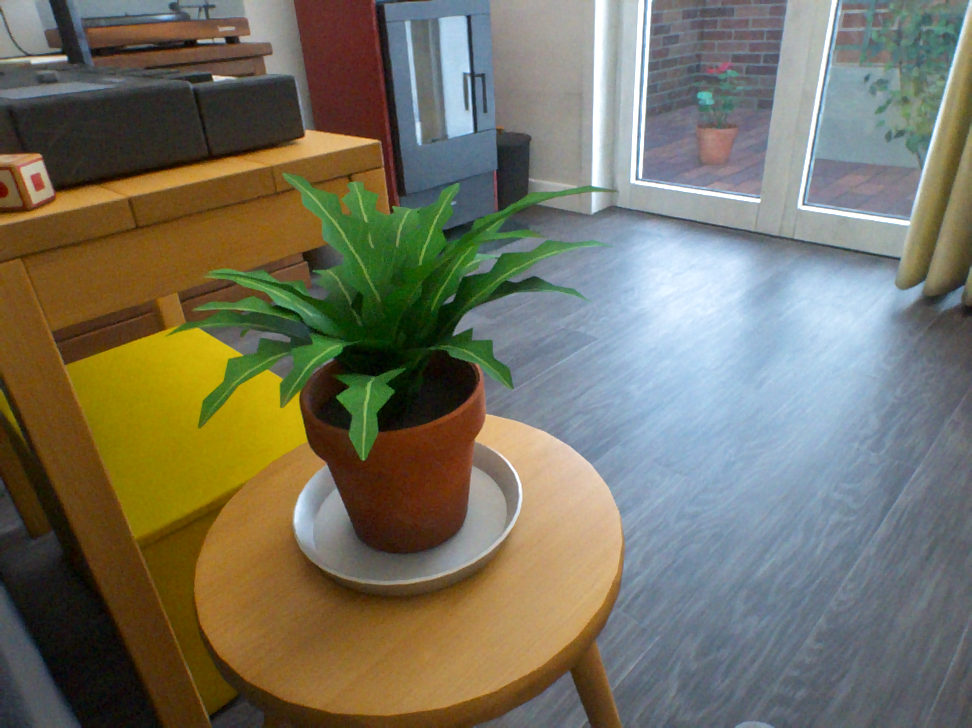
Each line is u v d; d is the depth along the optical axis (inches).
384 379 13.58
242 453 32.82
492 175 101.34
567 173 107.83
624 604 39.06
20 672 9.49
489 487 20.95
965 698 32.90
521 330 71.66
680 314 72.97
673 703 33.51
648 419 55.61
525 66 105.63
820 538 42.79
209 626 17.13
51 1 38.36
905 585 39.15
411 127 86.56
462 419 16.65
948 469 47.99
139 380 40.03
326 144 25.48
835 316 70.47
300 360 13.37
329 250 88.16
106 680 36.49
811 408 55.71
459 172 94.81
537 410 57.74
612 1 95.84
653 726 32.53
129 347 44.12
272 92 24.43
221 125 23.49
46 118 19.81
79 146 20.63
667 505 46.29
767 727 21.67
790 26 81.70
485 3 89.08
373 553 18.71
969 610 37.38
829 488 46.91
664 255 89.19
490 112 95.59
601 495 20.69
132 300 20.99
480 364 14.10
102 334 69.37
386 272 17.99
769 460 50.00
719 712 32.97
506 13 104.34
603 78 99.60
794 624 37.21
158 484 31.01
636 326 70.98
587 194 106.06
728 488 47.49
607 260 88.72
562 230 100.92
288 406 36.47
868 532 43.02
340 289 19.24
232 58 69.88
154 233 20.86
